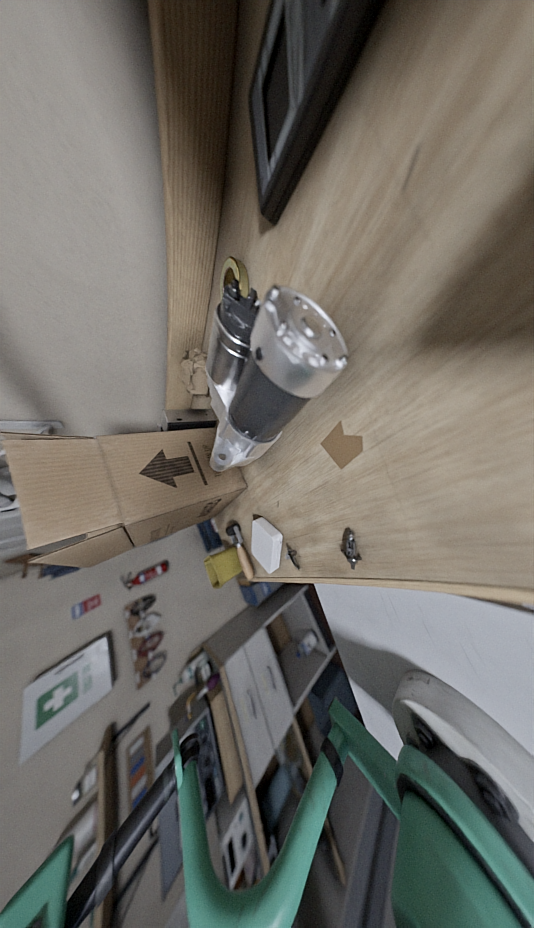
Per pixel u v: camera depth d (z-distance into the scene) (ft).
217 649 5.121
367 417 0.713
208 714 4.289
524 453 0.487
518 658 0.769
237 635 5.258
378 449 0.710
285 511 1.230
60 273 1.122
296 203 0.765
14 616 4.789
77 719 4.662
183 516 1.498
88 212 1.017
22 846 4.194
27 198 0.962
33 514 0.931
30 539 0.898
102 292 1.216
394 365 0.621
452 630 0.885
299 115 0.648
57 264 1.098
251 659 4.663
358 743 1.099
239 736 4.105
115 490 1.116
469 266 0.495
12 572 4.924
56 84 0.850
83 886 1.082
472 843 0.733
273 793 5.270
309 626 5.968
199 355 1.394
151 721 5.035
